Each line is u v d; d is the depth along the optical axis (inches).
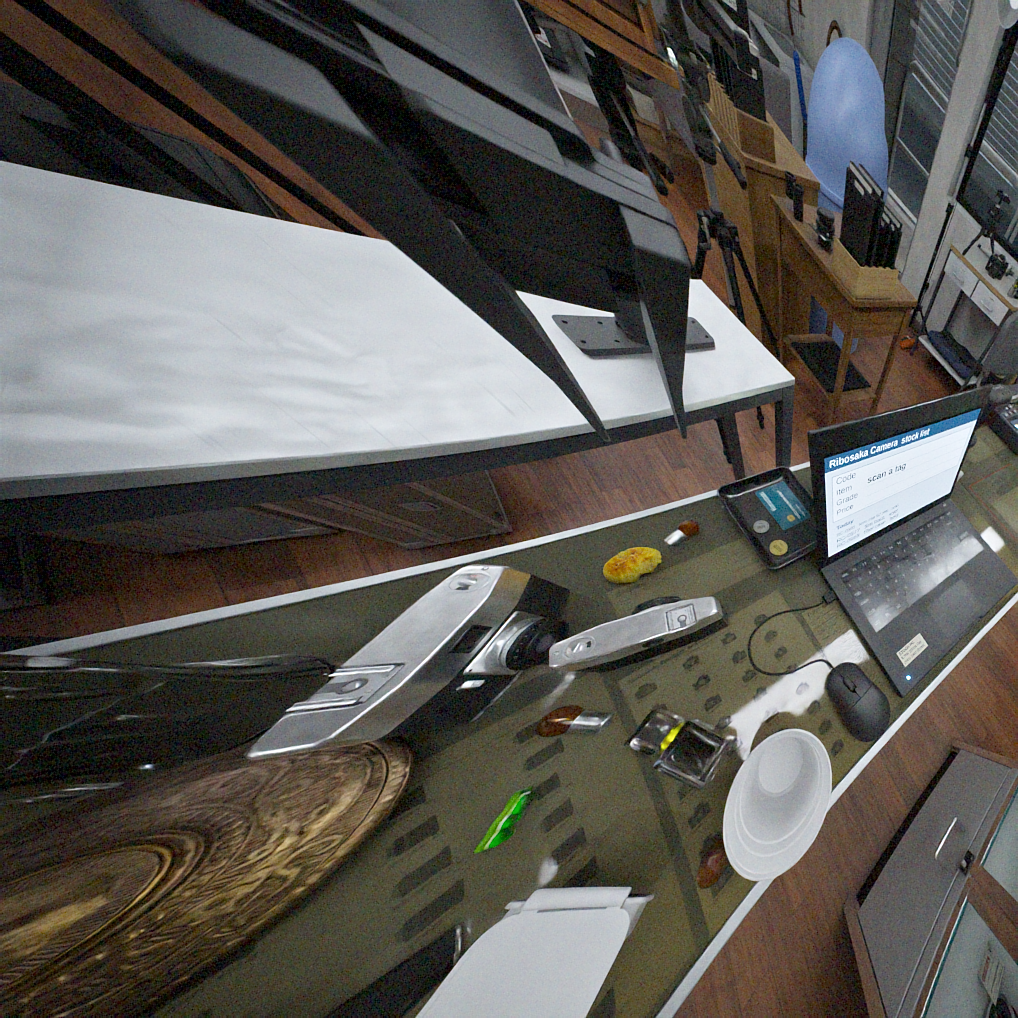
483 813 10.48
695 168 109.34
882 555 18.39
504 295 5.75
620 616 13.40
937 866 32.22
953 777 41.24
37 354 12.90
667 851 10.96
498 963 7.97
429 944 9.34
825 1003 34.46
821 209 45.67
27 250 14.13
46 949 8.16
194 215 16.04
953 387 104.37
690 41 38.44
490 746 11.02
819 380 61.96
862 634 15.65
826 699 14.32
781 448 29.87
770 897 35.66
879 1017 26.68
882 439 13.09
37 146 35.60
